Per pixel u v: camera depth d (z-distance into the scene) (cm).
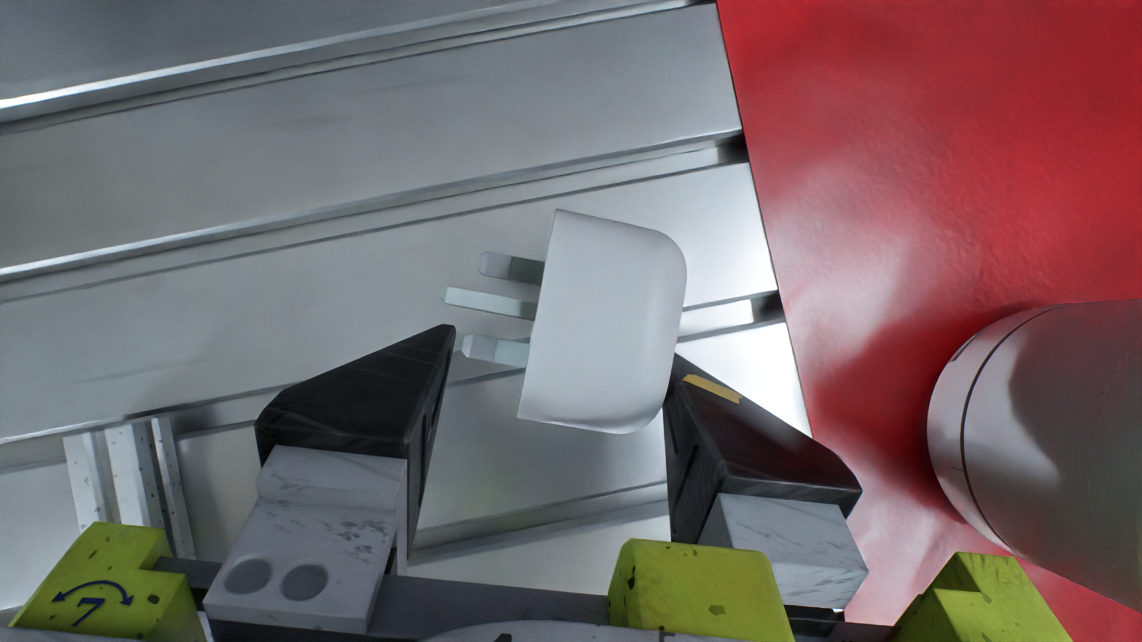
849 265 19.5
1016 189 19.7
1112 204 19.8
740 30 19.5
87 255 19.1
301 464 10.1
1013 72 19.7
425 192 19.4
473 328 19.3
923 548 19.4
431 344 14.6
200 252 20.3
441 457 19.2
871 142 19.6
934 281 19.6
